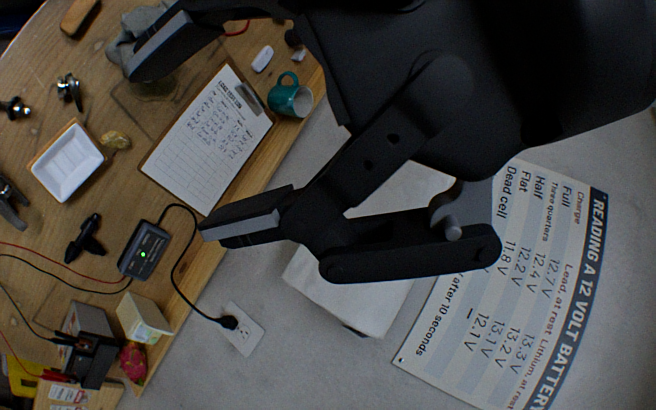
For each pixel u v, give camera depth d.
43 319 0.390
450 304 0.342
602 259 0.199
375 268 0.078
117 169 0.463
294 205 0.080
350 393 0.354
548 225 0.292
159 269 0.593
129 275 0.494
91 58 0.360
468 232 0.065
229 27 0.532
